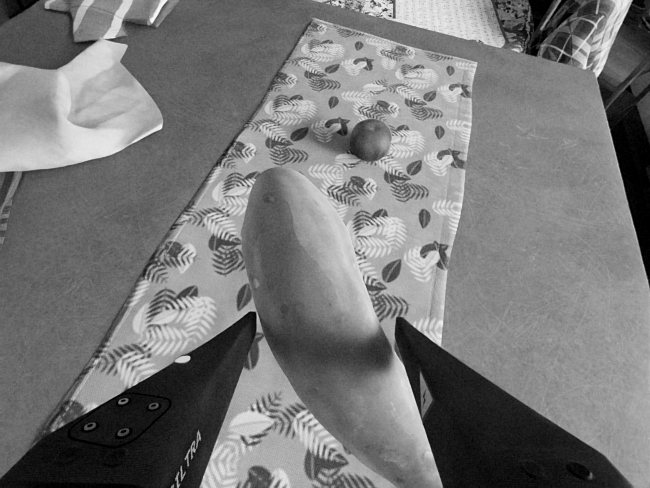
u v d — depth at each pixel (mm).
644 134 2067
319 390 146
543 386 328
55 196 378
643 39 1664
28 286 325
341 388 143
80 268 340
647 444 311
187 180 408
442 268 382
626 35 1666
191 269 350
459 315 356
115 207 379
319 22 616
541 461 78
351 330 148
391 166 452
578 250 416
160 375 107
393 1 1004
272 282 155
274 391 301
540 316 366
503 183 460
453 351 336
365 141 418
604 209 456
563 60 865
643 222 1697
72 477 70
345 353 146
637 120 2133
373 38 608
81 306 321
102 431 82
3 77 430
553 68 622
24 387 283
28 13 541
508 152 493
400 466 141
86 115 438
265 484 266
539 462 78
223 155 433
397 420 143
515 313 364
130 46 526
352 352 146
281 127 469
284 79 523
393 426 142
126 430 82
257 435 282
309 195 177
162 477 74
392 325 342
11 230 352
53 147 379
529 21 1001
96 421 85
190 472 88
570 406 321
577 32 833
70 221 365
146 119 449
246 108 483
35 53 495
